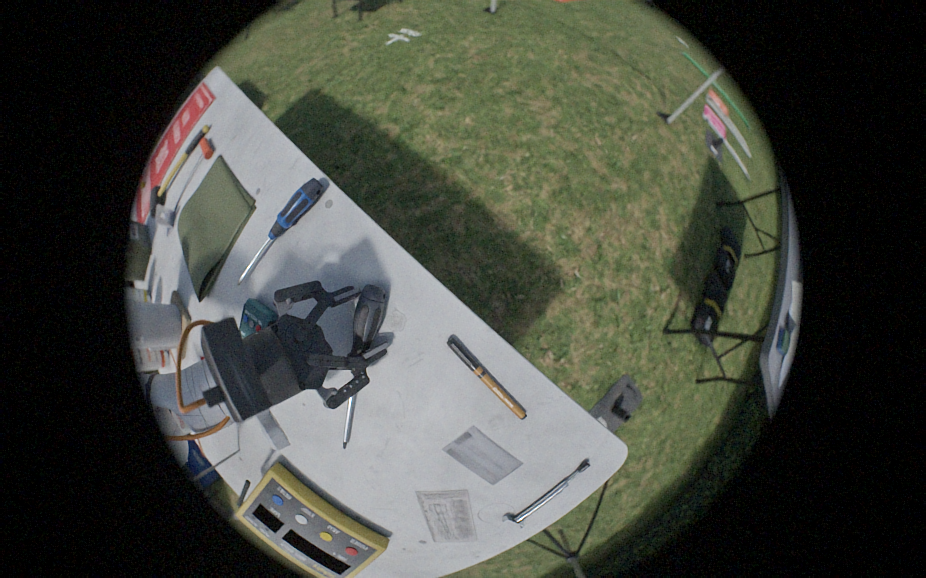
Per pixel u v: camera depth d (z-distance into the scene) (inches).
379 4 50.45
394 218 43.25
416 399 12.77
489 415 12.71
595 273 42.57
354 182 43.82
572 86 45.95
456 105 45.13
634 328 41.81
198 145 14.40
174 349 12.71
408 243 42.38
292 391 8.28
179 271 13.30
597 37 48.69
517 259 42.73
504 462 12.46
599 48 47.98
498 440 12.58
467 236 43.01
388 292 13.19
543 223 43.20
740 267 42.78
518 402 12.76
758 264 42.21
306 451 12.39
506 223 43.18
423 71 46.10
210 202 13.47
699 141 45.70
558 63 46.09
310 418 12.60
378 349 11.81
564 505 12.07
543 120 44.91
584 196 43.64
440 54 45.84
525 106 45.18
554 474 12.34
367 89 45.76
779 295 14.00
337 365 10.07
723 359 40.91
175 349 12.72
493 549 11.69
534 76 46.05
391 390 12.80
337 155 44.34
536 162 44.10
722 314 41.69
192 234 12.48
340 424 12.61
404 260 13.31
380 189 43.68
